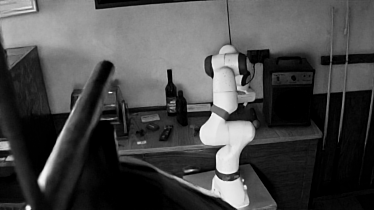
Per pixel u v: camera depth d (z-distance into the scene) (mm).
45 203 181
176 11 2204
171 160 2070
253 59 2318
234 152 1682
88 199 289
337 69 2400
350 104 2518
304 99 2023
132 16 2205
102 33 2241
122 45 2279
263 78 2385
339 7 2220
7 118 155
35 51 2192
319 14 2237
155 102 2450
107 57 2307
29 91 2059
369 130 2621
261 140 2018
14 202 2099
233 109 1650
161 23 2232
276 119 2088
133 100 2438
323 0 2199
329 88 2394
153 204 301
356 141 2655
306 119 2075
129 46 2284
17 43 2237
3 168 1907
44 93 2318
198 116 2322
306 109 2049
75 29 2221
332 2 2205
